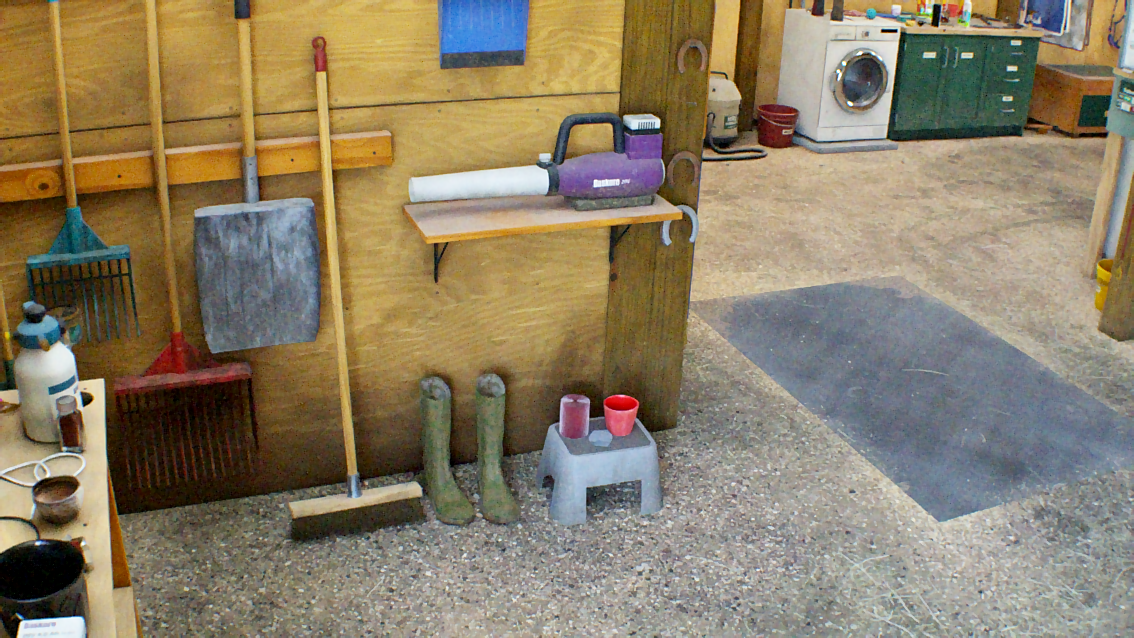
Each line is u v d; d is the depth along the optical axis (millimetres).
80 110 2720
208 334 2997
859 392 4213
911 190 6731
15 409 2100
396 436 3486
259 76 2876
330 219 2990
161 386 2953
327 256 3158
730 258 5479
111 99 2742
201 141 2883
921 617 2969
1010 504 3509
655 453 3373
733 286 5146
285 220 2984
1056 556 3240
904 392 4226
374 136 3012
